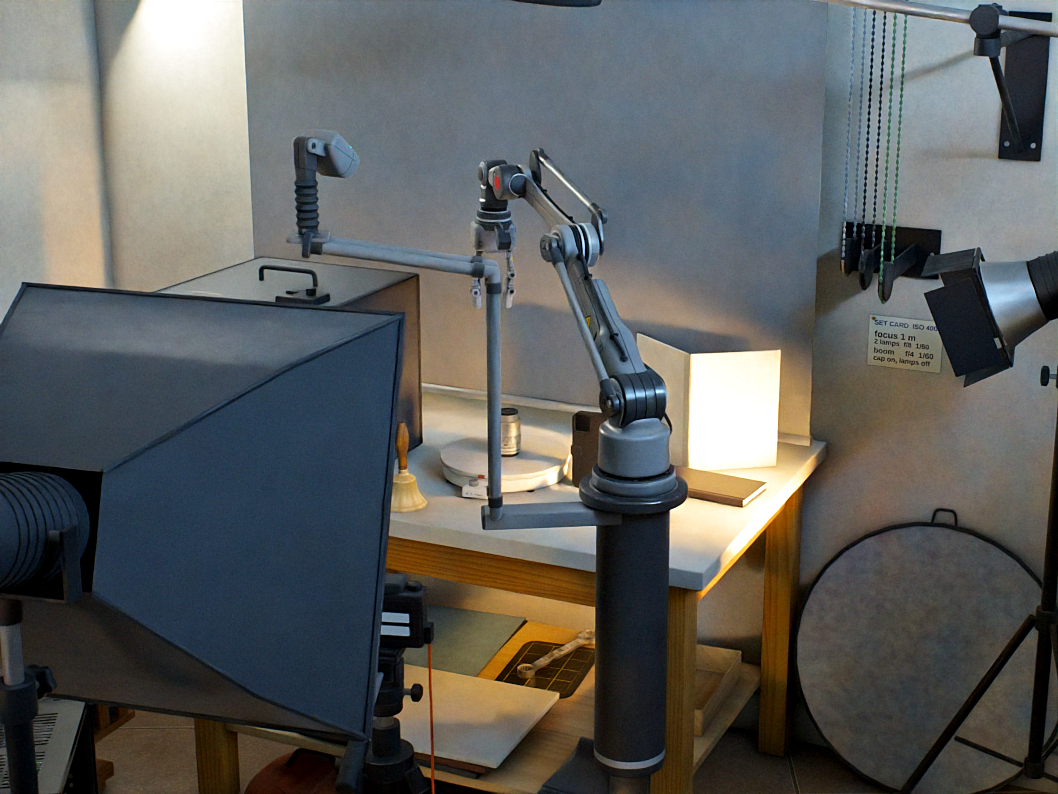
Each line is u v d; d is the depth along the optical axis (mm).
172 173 3808
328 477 1819
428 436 3333
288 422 1769
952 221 3153
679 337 3264
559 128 3254
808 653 3389
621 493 2444
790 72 3052
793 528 3334
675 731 2806
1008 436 3212
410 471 3126
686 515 2930
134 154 3835
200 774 3240
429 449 3254
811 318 3151
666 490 2467
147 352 1806
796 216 3114
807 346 3168
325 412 1810
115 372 1776
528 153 3292
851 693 3358
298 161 2288
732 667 3360
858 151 3124
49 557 1575
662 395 2445
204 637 1715
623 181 3229
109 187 3885
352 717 1867
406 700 3233
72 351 1814
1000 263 2809
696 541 2811
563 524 2449
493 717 3172
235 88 3688
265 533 1755
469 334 3443
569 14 3188
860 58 3144
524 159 3299
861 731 3351
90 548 1969
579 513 2449
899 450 3304
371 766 2297
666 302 3257
